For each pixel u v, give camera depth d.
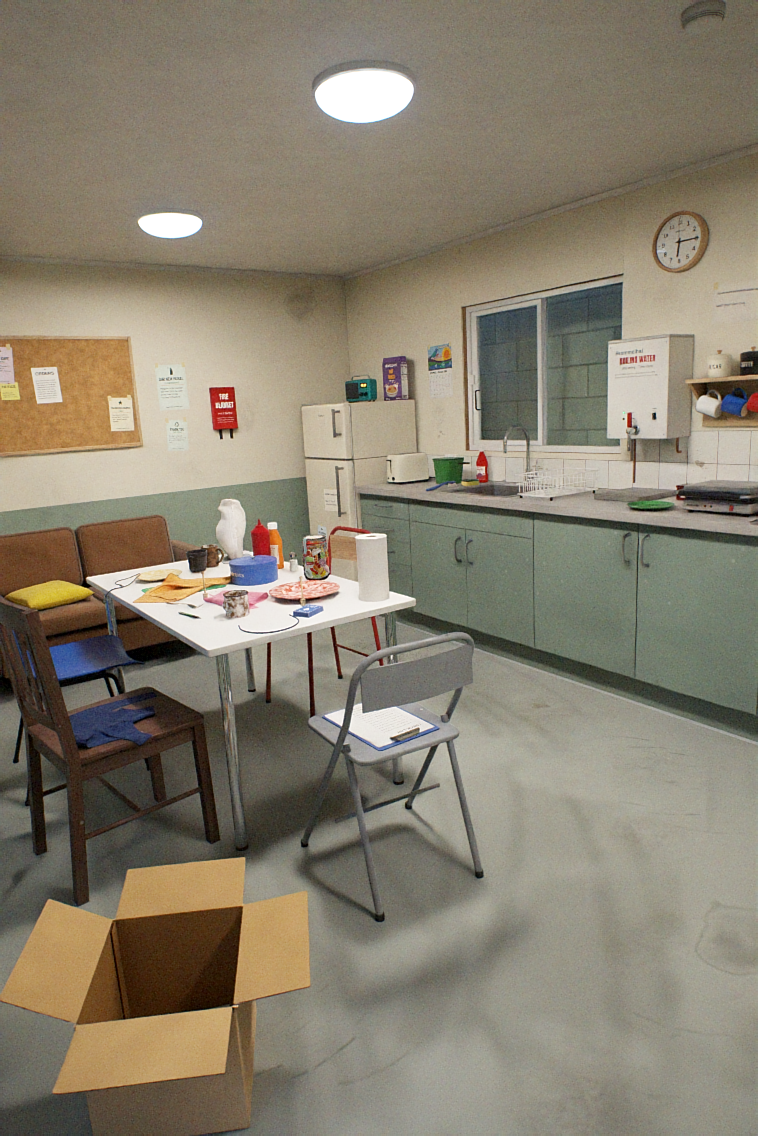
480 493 4.384
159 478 4.953
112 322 4.632
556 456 4.172
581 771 2.800
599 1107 1.467
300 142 2.726
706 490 2.954
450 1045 1.632
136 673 4.167
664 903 2.048
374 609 2.521
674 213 3.314
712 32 2.046
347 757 2.073
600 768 2.814
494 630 3.988
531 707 3.408
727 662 2.902
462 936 1.967
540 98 2.443
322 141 2.728
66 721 2.082
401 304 5.058
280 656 4.321
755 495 2.796
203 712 3.564
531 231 4.046
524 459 4.373
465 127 2.668
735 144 3.007
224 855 2.392
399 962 1.887
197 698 3.746
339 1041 1.659
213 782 2.875
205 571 3.289
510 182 3.377
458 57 2.120
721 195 3.176
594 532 3.329
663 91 2.437
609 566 3.292
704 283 3.304
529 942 1.931
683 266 3.323
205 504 5.171
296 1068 1.596
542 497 3.755
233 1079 1.432
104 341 4.606
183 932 1.690
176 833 2.535
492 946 1.925
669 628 3.093
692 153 3.095
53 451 4.518
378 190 3.389
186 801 2.744
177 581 3.108
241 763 3.020
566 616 3.550
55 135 2.520
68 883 2.289
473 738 3.127
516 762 2.899
